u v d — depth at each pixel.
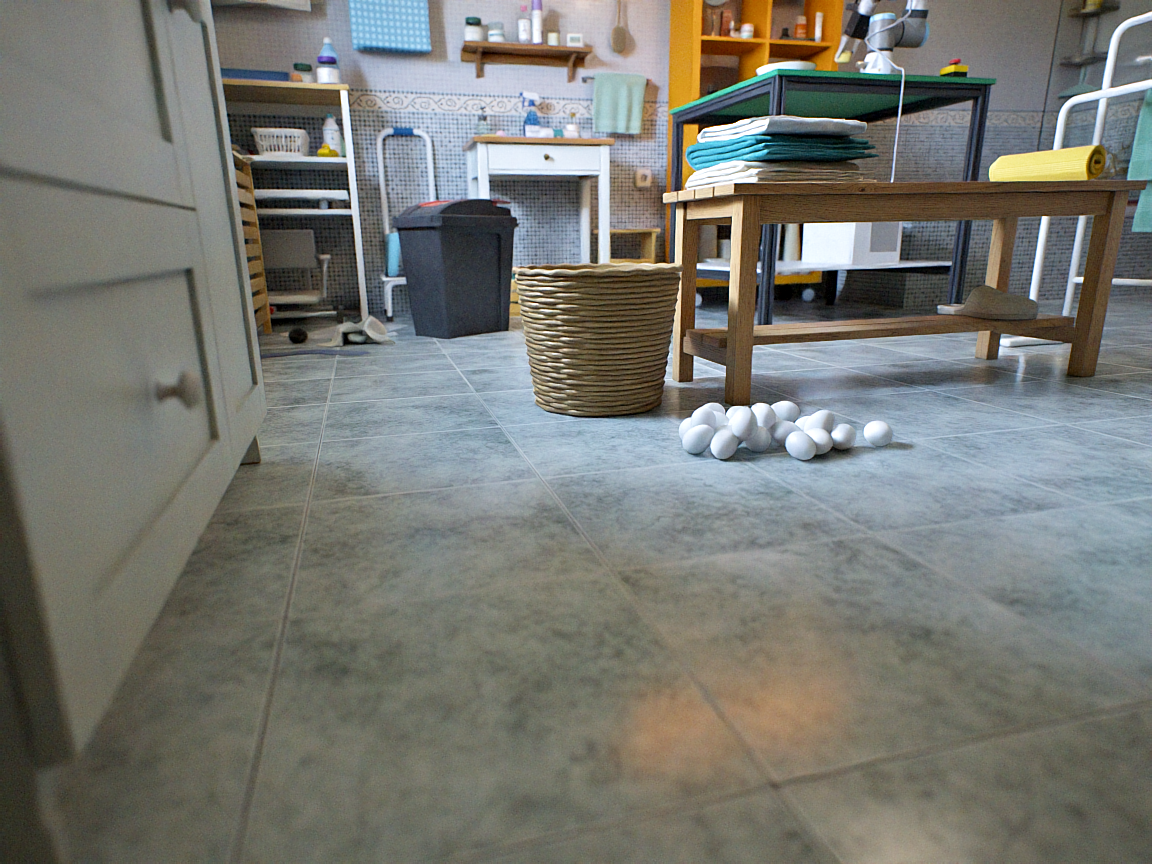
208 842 0.456
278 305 3.264
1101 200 1.723
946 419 1.441
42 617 0.385
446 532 0.922
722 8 3.790
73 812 0.483
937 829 0.457
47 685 0.394
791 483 1.084
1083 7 4.316
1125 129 4.252
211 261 0.884
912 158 4.306
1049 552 0.843
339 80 3.092
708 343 1.664
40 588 0.382
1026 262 3.646
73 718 0.409
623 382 1.474
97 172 0.524
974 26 4.207
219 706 0.586
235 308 1.062
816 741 0.534
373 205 3.557
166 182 0.711
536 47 3.452
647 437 1.345
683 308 1.799
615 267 1.716
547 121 3.685
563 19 3.591
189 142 0.829
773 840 0.449
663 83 3.799
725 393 1.604
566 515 0.972
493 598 0.751
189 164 0.818
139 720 0.572
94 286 0.518
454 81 3.523
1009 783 0.494
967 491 1.042
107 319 0.537
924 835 0.452
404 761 0.520
